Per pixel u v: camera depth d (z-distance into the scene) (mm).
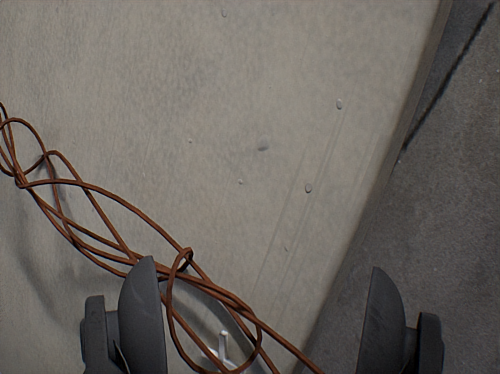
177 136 199
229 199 182
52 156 266
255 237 175
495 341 654
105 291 239
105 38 228
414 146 751
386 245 790
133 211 200
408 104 141
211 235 189
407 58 134
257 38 170
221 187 185
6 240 312
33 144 279
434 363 106
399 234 773
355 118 146
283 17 162
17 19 285
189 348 200
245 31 174
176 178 201
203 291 182
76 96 247
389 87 138
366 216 155
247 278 178
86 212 246
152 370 125
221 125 183
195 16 189
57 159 262
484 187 671
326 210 154
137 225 219
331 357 868
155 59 206
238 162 179
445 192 716
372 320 117
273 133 167
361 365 114
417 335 122
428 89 731
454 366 702
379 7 139
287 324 166
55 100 261
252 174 174
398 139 150
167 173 204
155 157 209
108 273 237
